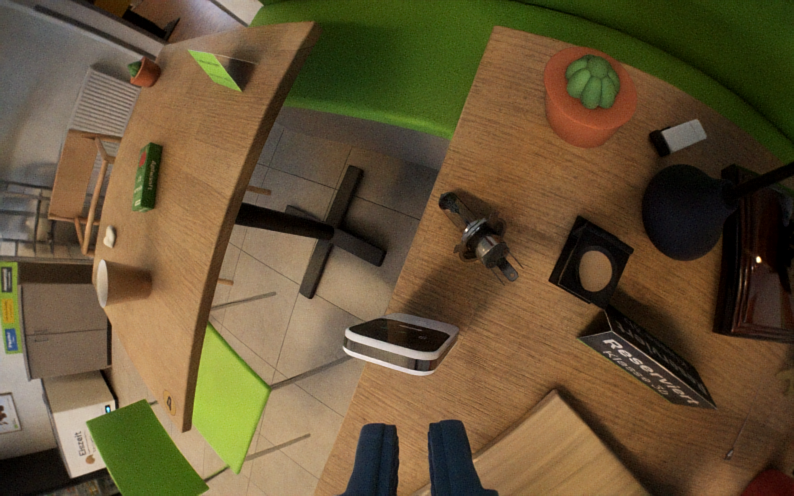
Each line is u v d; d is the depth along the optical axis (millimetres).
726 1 149
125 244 485
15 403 1158
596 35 424
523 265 231
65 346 1564
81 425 1620
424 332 205
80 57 1148
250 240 1310
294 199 1223
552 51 219
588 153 211
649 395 185
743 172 132
